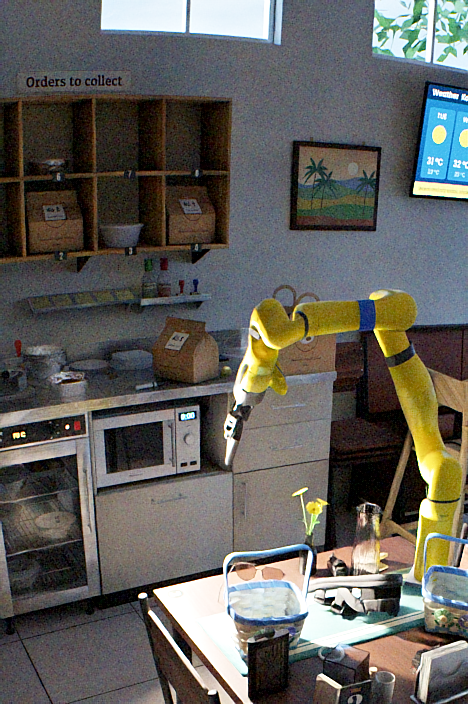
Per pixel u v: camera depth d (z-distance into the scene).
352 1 3.309
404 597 2.175
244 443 3.504
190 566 3.638
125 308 3.492
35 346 3.320
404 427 4.480
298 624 1.859
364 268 4.050
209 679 3.177
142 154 3.156
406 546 2.445
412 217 4.053
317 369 3.517
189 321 3.228
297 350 3.426
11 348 3.301
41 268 3.211
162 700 3.044
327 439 3.728
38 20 2.688
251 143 3.430
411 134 3.817
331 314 1.744
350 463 3.961
